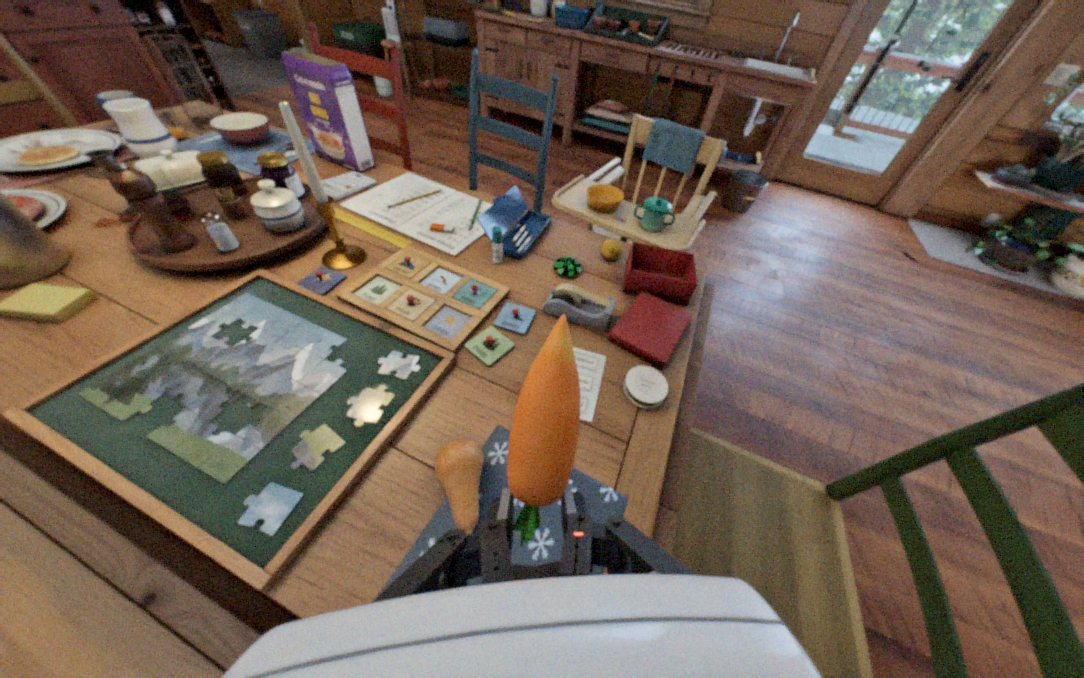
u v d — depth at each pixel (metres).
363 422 0.571
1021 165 2.577
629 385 0.665
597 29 2.836
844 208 3.195
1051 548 1.307
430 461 0.550
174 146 1.047
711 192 1.364
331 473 0.514
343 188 1.037
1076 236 2.870
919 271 2.578
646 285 0.849
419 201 1.055
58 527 0.676
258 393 0.582
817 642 0.682
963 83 2.564
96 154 0.787
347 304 0.753
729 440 1.462
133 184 0.654
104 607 0.610
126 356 0.604
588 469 0.569
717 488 0.865
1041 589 0.499
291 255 0.839
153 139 1.001
